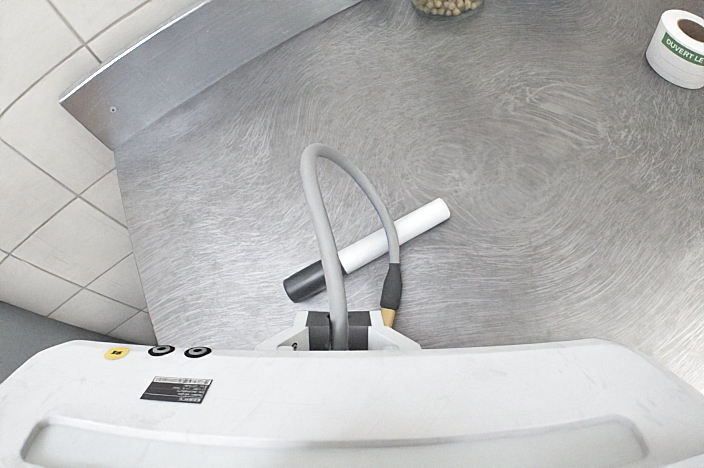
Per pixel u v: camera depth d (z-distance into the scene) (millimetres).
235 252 288
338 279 144
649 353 192
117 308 640
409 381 91
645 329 199
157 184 344
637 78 285
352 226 276
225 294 273
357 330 140
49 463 57
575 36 323
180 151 358
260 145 336
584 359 97
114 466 61
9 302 471
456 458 68
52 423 68
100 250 517
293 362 99
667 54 261
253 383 89
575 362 96
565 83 298
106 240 511
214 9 333
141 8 314
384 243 245
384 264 257
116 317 657
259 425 74
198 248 297
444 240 256
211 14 336
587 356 98
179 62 356
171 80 366
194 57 361
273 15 373
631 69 291
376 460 68
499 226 252
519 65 318
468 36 349
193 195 326
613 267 221
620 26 320
